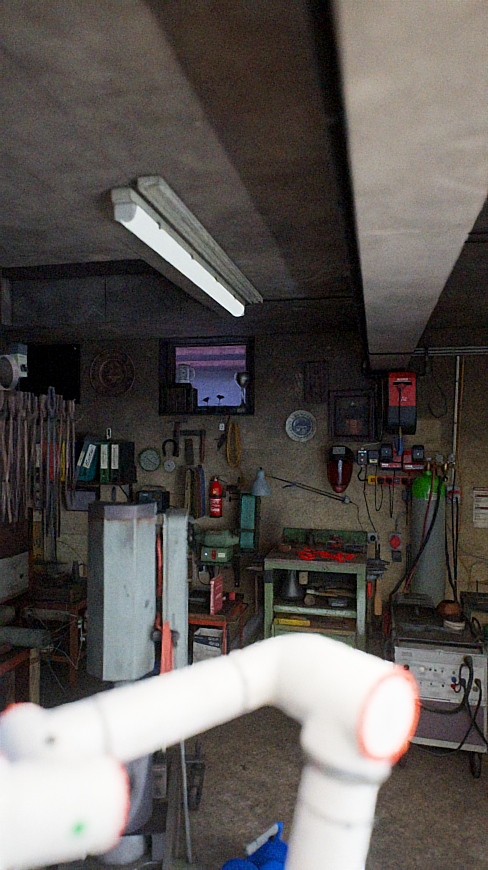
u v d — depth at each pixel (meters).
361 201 1.114
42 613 4.877
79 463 4.462
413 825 2.635
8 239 2.258
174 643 1.931
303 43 1.111
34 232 2.175
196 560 4.215
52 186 1.765
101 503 2.023
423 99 0.775
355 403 4.229
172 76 1.216
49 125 1.414
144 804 1.996
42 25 1.069
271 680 0.814
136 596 1.926
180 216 1.945
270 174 1.671
